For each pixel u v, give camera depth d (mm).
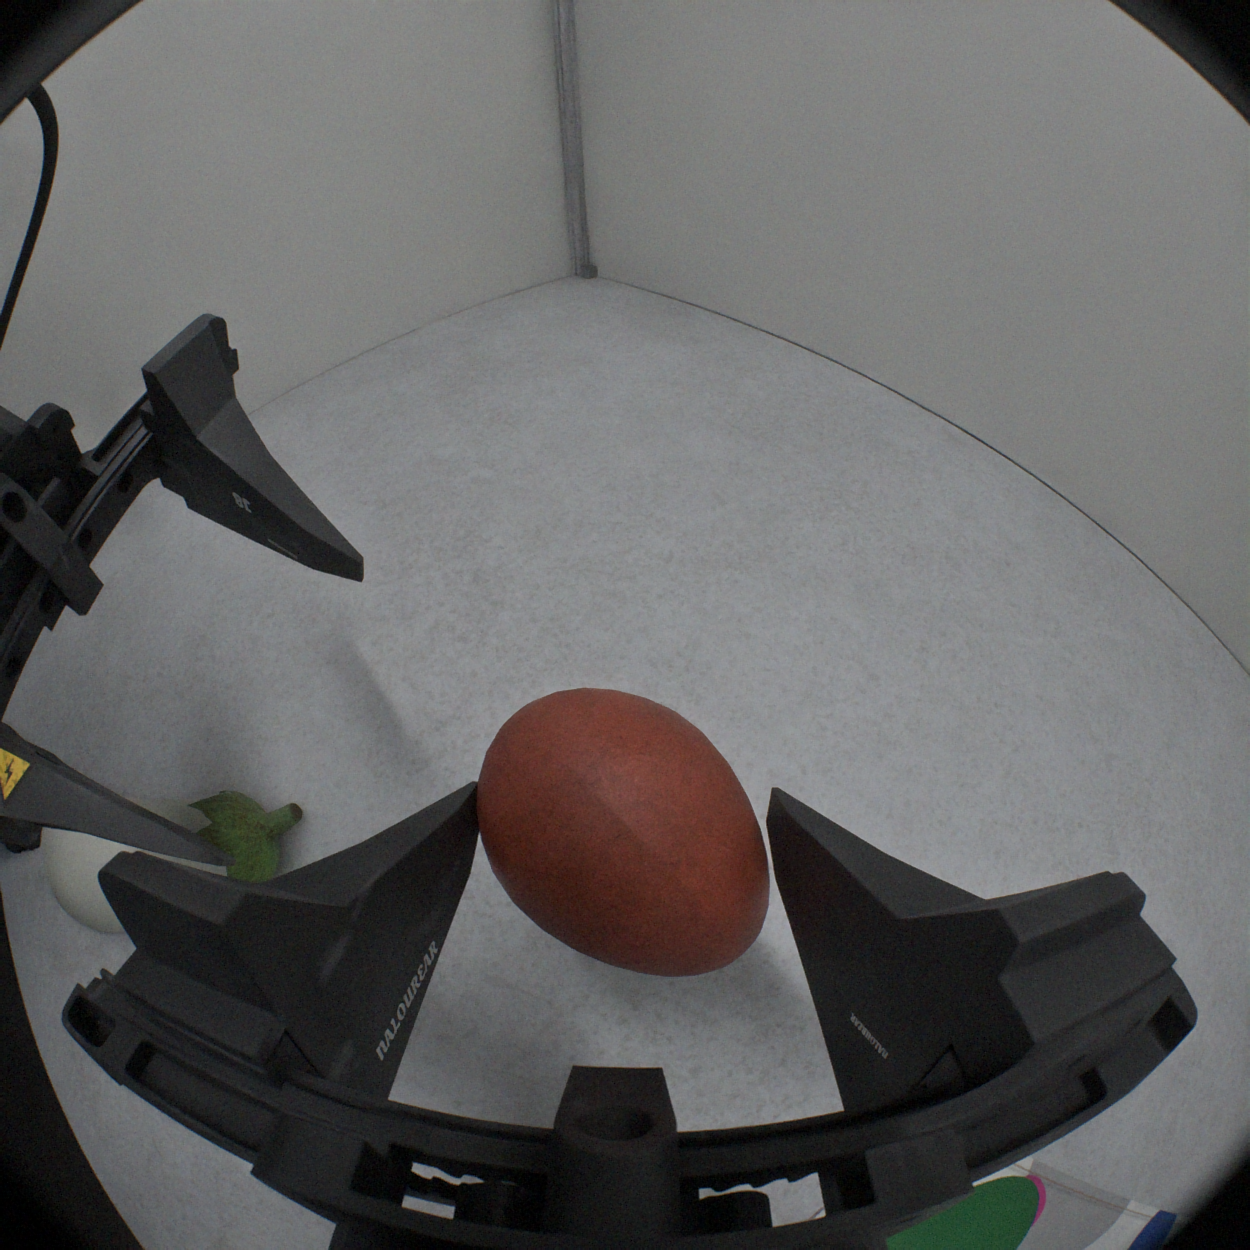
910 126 267
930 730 255
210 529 384
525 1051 173
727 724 266
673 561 333
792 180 394
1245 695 230
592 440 416
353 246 472
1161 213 144
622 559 336
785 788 243
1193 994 115
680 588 320
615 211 586
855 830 227
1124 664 267
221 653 302
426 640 303
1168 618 288
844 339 482
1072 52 96
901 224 348
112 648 307
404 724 270
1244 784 186
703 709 271
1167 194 127
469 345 553
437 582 330
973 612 301
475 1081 163
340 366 560
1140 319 221
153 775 245
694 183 476
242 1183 100
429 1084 160
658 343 530
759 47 290
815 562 330
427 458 414
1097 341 268
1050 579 317
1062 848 203
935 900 65
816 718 265
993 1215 78
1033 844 208
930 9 152
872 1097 55
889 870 76
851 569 326
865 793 238
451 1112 152
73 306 263
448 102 401
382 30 275
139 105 164
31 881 179
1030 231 257
